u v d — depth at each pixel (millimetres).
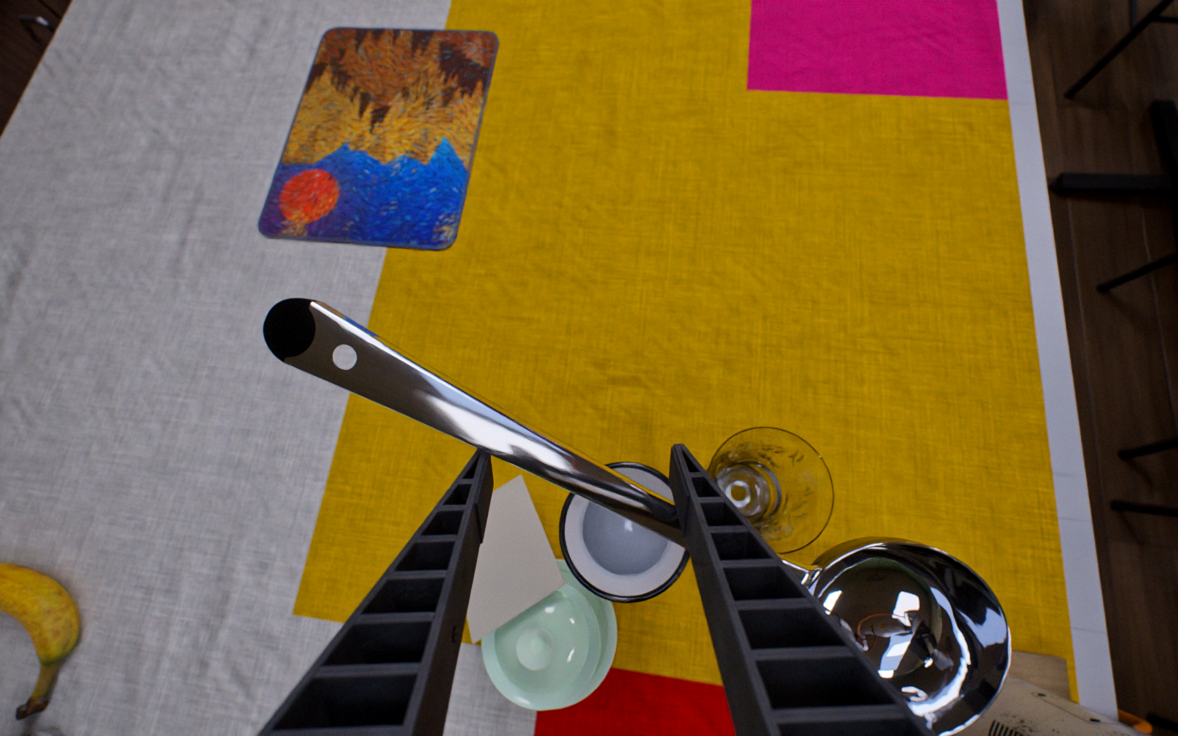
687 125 616
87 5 760
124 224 642
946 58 613
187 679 485
